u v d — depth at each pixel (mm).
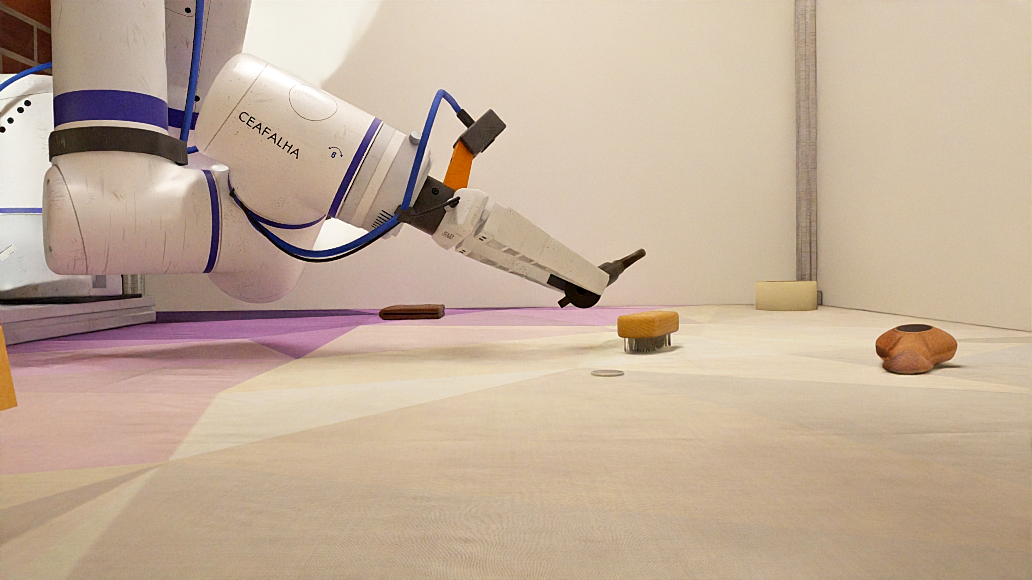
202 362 767
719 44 1669
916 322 1149
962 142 1116
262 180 778
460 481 336
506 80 1668
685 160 1675
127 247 776
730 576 230
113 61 770
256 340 991
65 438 427
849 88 1484
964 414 464
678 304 1683
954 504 294
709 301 1683
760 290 1478
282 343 949
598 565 240
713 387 579
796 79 1664
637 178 1675
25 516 292
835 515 284
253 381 636
